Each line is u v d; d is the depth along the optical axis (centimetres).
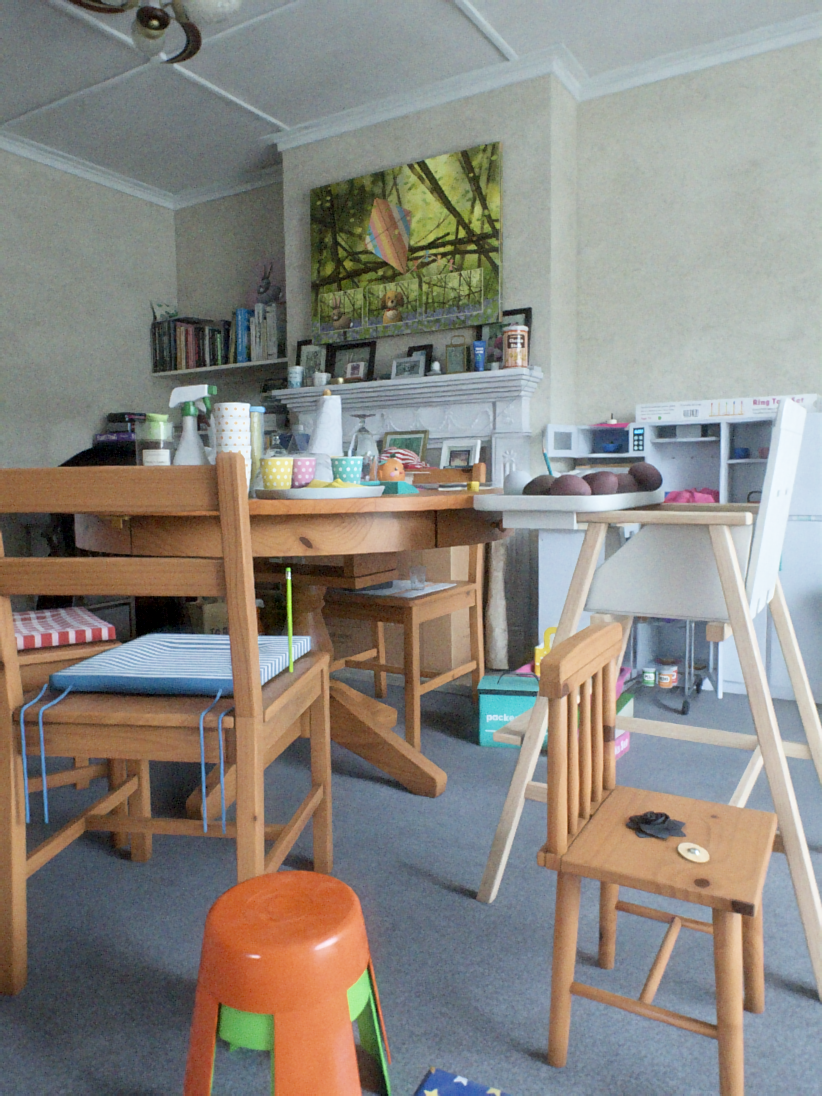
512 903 149.0
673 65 307.6
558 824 104.6
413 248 336.3
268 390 406.3
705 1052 110.1
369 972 105.6
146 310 440.9
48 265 389.5
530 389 313.8
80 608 199.6
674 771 213.1
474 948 135.1
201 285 448.8
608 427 313.4
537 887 154.6
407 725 229.3
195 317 432.7
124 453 318.7
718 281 306.8
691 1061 108.5
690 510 166.4
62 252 395.7
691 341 313.7
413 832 179.2
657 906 147.2
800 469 269.0
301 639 157.6
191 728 119.9
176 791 204.6
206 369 421.9
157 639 159.8
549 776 104.8
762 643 279.6
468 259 323.2
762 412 281.6
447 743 238.0
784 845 123.2
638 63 308.7
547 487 149.4
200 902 151.0
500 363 311.2
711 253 307.3
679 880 97.9
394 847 172.1
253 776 117.5
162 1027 116.8
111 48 293.5
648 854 104.7
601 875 101.6
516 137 313.7
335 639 319.4
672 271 315.3
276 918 98.0
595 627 119.0
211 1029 93.1
